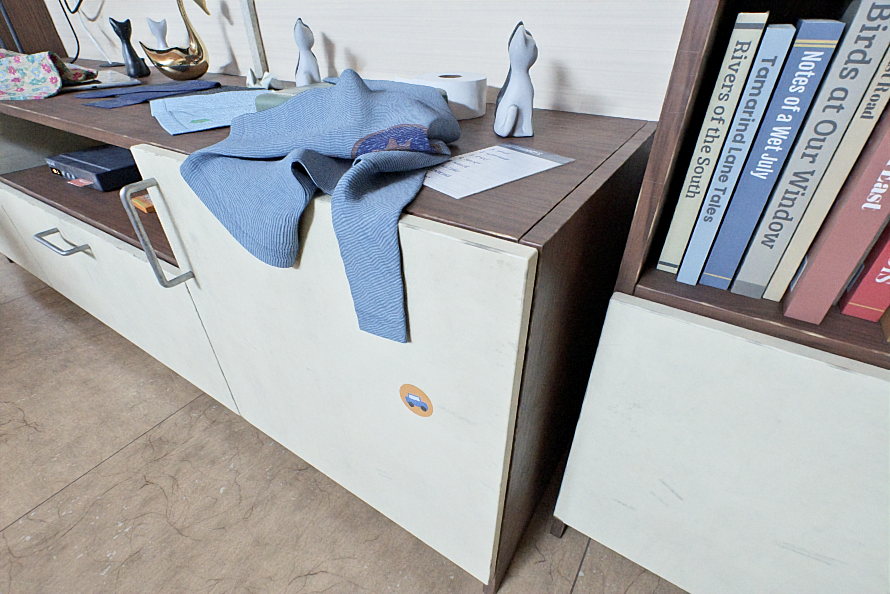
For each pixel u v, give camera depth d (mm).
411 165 382
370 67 792
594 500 549
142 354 1033
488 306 311
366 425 512
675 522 490
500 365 334
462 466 437
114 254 717
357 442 549
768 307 368
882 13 262
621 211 512
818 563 413
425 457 471
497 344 325
